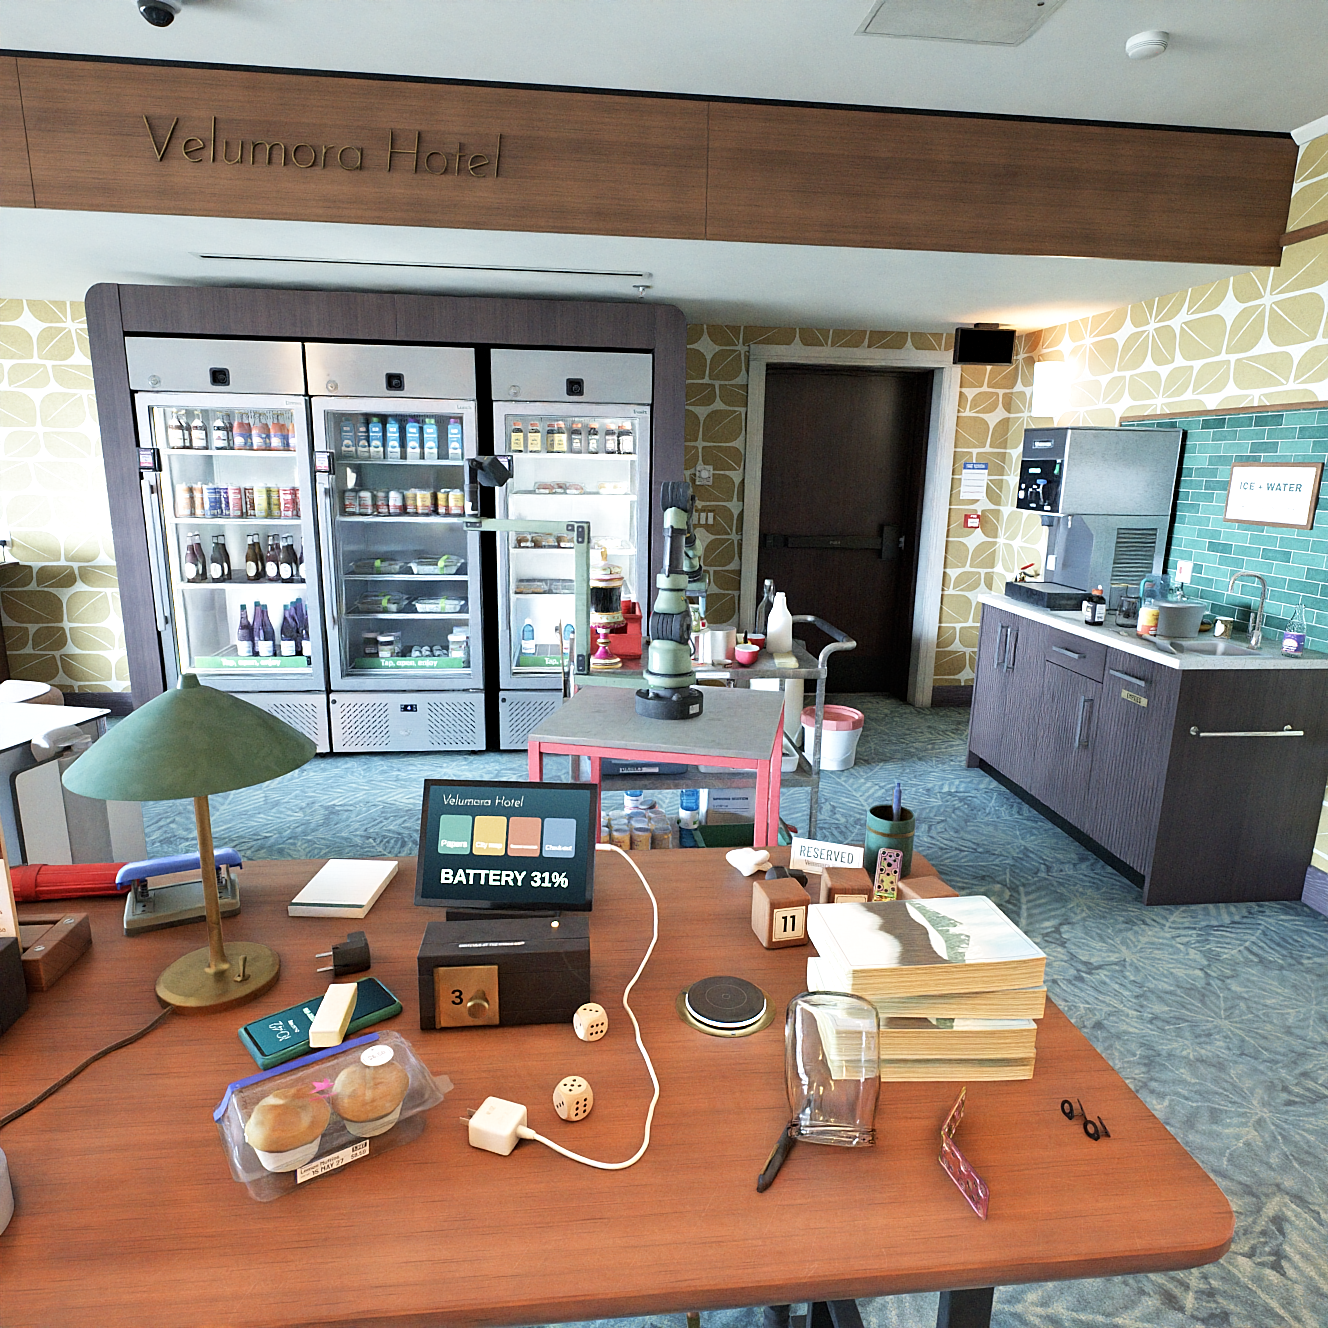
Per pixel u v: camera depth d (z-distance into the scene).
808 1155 0.822
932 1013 0.912
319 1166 0.773
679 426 4.316
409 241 3.273
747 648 2.756
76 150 2.848
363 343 4.282
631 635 2.755
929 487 5.509
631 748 1.962
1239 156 3.238
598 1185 0.783
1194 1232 0.747
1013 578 5.370
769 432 5.606
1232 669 3.006
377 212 2.980
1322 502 3.151
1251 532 3.480
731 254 3.377
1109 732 3.397
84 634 5.118
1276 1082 2.276
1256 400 3.465
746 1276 0.698
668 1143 0.833
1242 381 3.537
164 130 2.861
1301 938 2.984
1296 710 3.068
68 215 3.005
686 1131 0.849
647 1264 0.707
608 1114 0.869
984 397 5.360
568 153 3.001
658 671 2.145
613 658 2.660
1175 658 2.998
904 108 3.093
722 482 5.308
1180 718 3.027
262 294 3.993
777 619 2.843
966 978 0.893
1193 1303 1.666
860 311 4.568
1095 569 3.918
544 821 1.231
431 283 4.055
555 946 0.995
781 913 1.159
